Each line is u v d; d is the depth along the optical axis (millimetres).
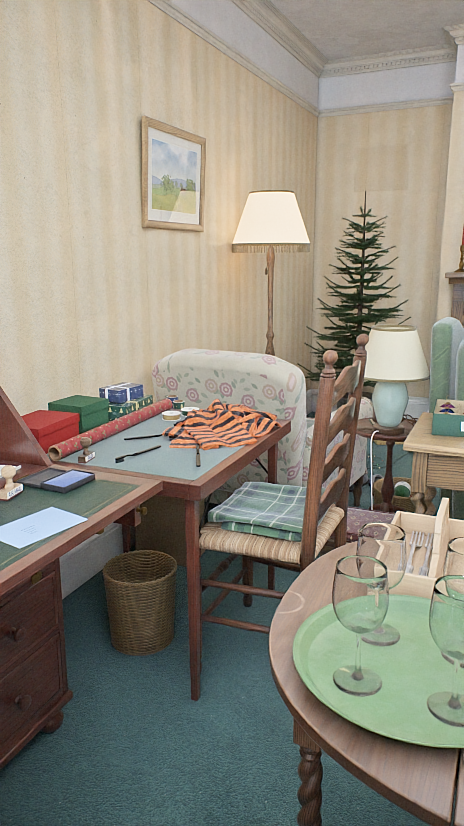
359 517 2482
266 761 1688
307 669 884
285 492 2146
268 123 4033
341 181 4966
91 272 2499
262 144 3973
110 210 2579
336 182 4982
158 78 2824
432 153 4675
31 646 1643
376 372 2538
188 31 3028
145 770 1662
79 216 2404
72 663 2093
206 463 1880
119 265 2669
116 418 2357
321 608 1007
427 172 4714
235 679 2007
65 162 2307
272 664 910
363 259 4509
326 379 1666
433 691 846
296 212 3488
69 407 2169
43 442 1960
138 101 2697
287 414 2559
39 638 1669
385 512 2538
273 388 2537
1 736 1577
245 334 3995
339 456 1867
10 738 1604
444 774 719
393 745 760
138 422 2301
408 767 728
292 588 1112
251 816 1528
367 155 4852
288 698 842
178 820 1519
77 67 2327
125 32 2575
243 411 2289
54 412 2135
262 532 1902
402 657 916
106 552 2732
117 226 2633
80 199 2401
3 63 2009
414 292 4928
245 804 1560
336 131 4903
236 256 3761
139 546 2801
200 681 1999
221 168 3475
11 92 2047
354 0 3646
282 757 1701
